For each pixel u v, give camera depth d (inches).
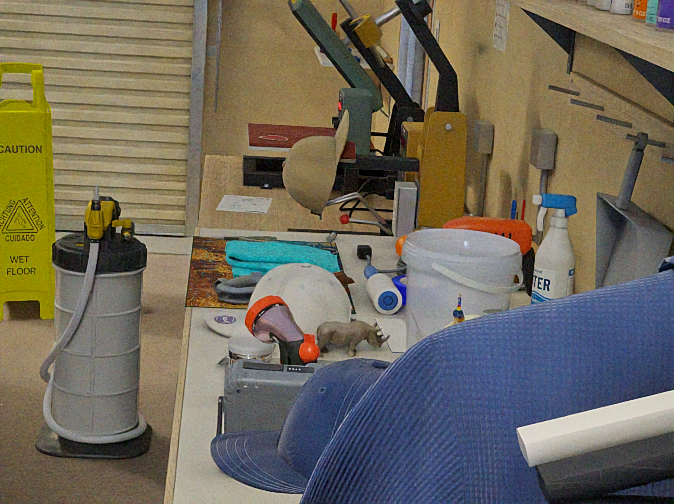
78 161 281.34
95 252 167.69
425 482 29.22
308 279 102.62
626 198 96.06
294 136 179.37
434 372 28.79
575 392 27.96
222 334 102.74
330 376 62.54
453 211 145.56
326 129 186.28
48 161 225.34
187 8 276.24
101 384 173.45
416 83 252.78
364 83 171.90
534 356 28.08
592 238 116.32
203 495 75.92
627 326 28.20
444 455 29.01
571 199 109.91
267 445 63.89
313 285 102.41
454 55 190.96
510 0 102.34
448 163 144.40
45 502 160.70
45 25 274.77
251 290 110.70
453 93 144.01
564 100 128.11
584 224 119.07
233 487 77.18
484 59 168.67
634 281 28.82
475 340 28.50
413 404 29.09
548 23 125.17
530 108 142.13
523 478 28.13
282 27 280.20
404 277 116.35
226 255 119.01
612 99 109.27
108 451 174.11
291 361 82.43
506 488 28.30
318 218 160.69
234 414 77.03
